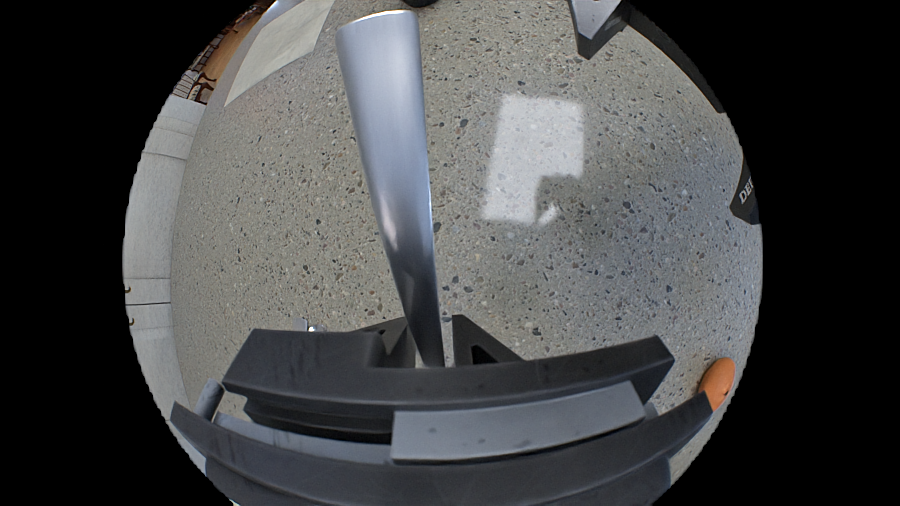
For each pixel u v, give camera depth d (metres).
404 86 0.060
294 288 0.291
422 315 0.081
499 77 0.228
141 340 0.344
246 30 1.953
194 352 0.391
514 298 0.225
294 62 0.311
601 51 0.196
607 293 0.203
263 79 0.333
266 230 0.306
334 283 0.274
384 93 0.060
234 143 0.343
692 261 0.178
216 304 0.348
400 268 0.075
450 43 0.242
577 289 0.211
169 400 0.417
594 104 0.203
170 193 0.460
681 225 0.182
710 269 0.170
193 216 0.383
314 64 0.296
